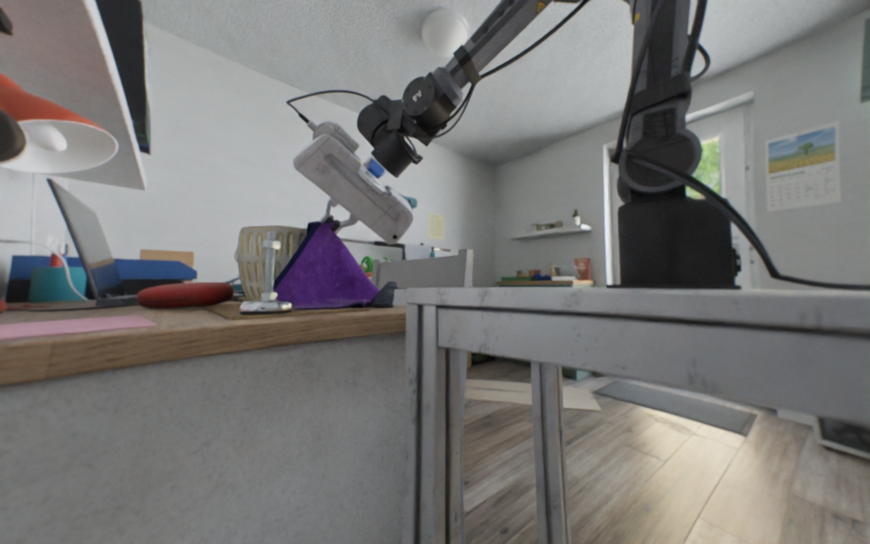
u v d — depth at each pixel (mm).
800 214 2055
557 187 3255
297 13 1808
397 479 441
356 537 402
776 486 1381
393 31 1898
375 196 510
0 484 252
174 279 1161
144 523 290
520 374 2777
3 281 1173
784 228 2093
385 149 476
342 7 1758
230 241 2109
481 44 425
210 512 315
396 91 2445
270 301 388
